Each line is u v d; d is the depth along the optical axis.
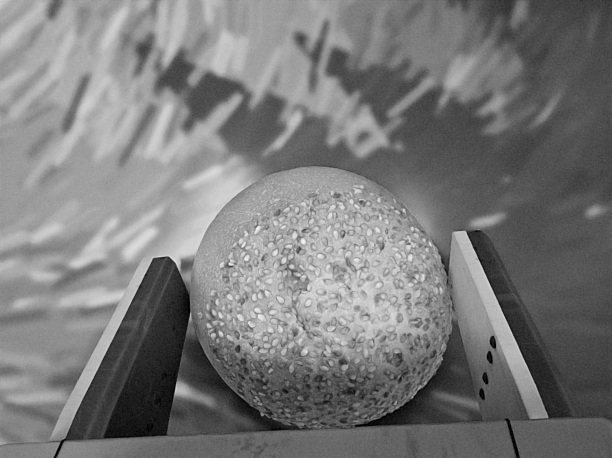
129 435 0.098
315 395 0.119
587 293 0.152
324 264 0.117
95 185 0.154
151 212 0.154
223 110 0.155
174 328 0.127
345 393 0.119
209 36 0.156
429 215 0.153
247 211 0.128
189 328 0.152
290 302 0.117
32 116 0.155
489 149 0.154
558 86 0.155
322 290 0.116
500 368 0.092
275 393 0.121
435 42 0.156
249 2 0.156
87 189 0.154
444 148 0.154
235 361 0.123
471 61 0.155
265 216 0.124
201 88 0.155
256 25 0.156
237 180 0.154
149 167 0.154
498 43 0.156
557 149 0.154
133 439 0.072
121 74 0.156
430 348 0.123
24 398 0.151
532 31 0.156
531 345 0.090
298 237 0.119
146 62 0.156
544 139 0.154
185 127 0.155
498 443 0.065
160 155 0.154
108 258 0.153
